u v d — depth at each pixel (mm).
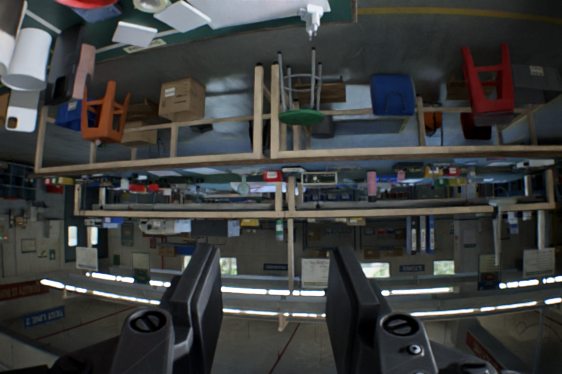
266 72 2527
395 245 7808
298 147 3078
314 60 2125
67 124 2996
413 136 4582
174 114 2791
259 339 6038
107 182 2852
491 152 1960
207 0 496
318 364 4859
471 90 1993
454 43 1970
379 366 64
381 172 2661
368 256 7520
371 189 2501
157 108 3130
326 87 2645
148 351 62
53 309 3655
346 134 4498
